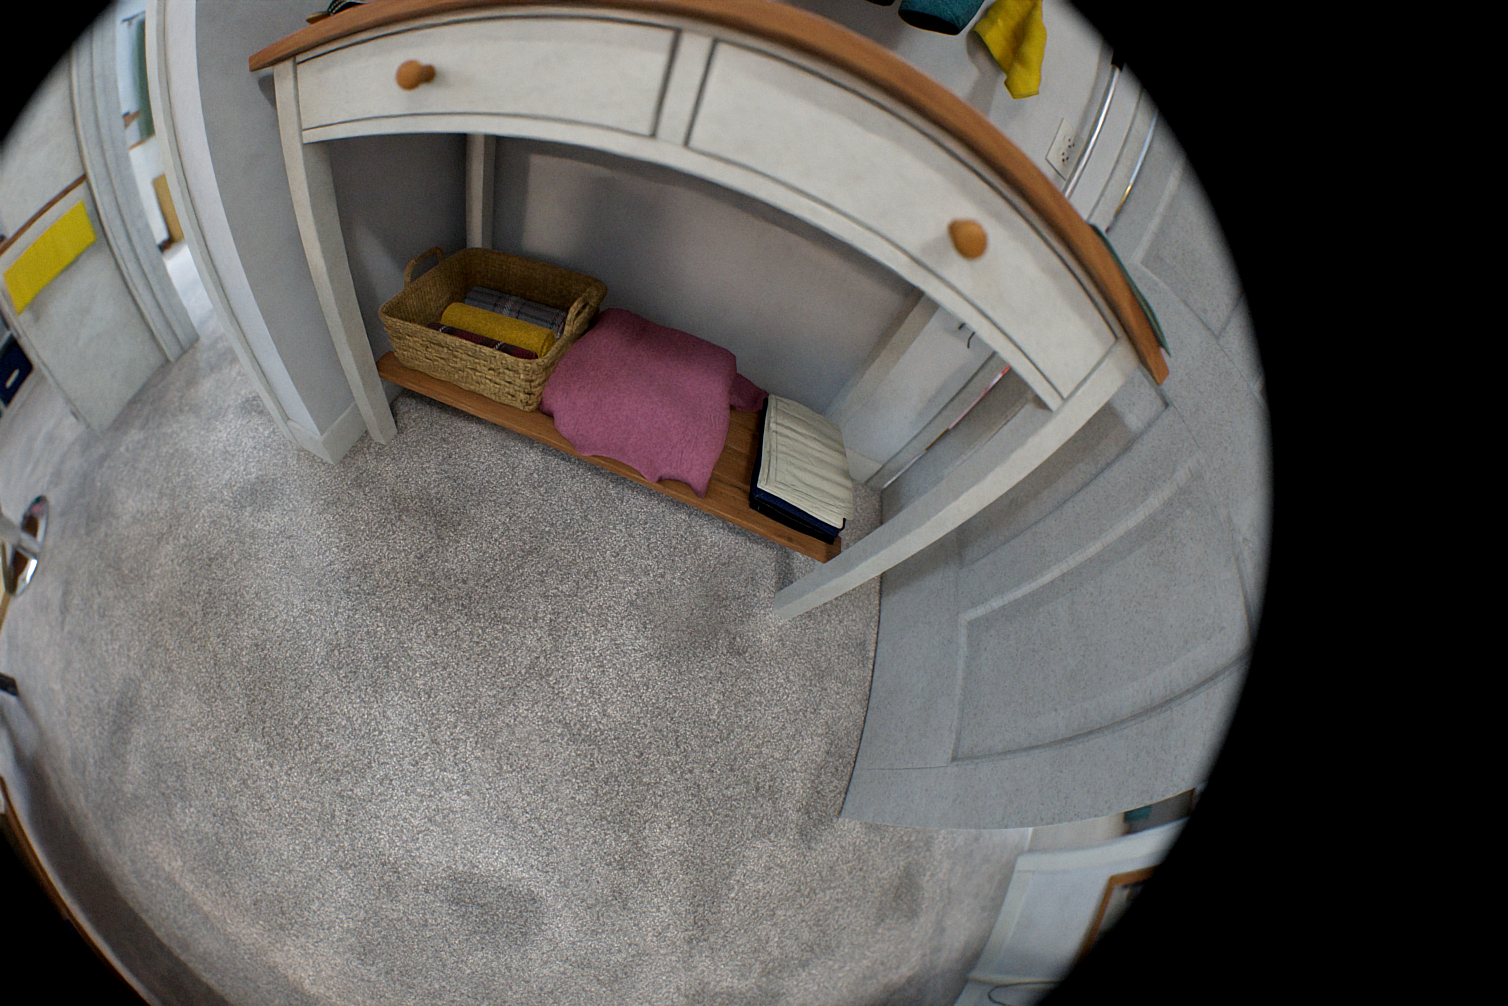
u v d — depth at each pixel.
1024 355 0.186
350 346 0.545
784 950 0.316
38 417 0.510
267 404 0.629
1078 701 0.168
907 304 0.528
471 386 0.643
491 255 0.721
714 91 0.166
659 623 0.666
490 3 0.129
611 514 0.769
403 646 0.574
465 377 0.622
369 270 0.586
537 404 0.646
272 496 0.659
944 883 0.337
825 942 0.312
